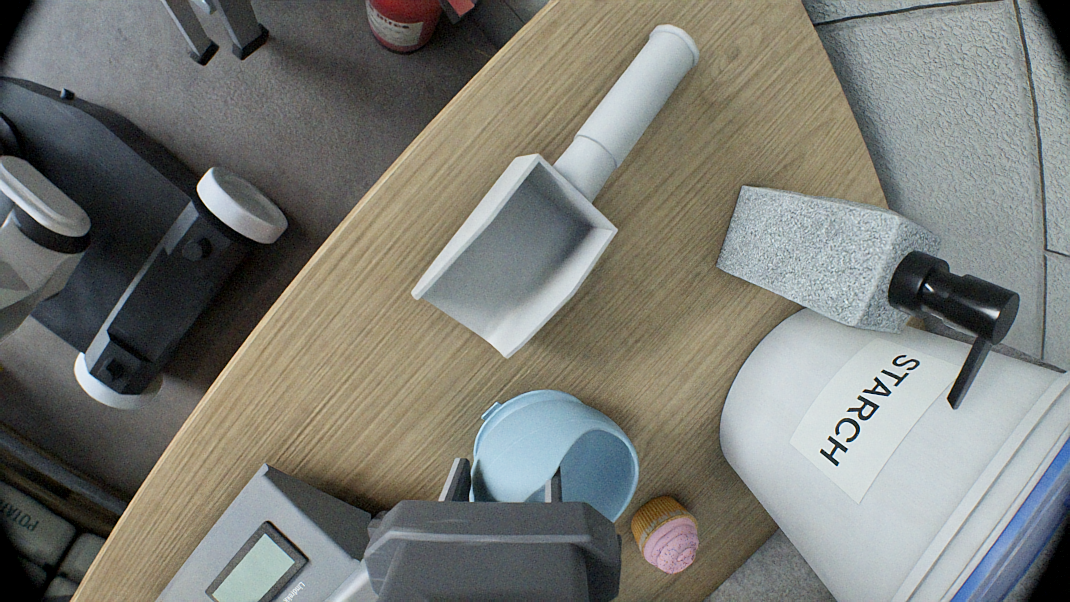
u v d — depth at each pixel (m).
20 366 0.877
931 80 0.296
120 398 0.831
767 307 0.372
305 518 0.250
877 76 0.338
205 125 0.882
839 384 0.294
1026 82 0.229
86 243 0.659
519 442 0.261
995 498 0.177
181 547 0.274
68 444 0.977
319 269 0.248
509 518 0.193
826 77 0.314
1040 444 0.174
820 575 0.286
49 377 0.913
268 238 0.876
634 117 0.238
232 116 0.896
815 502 0.278
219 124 0.892
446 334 0.286
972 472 0.194
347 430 0.286
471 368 0.300
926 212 0.412
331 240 0.246
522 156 0.239
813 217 0.257
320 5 0.879
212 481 0.267
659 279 0.325
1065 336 0.345
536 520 0.192
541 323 0.252
